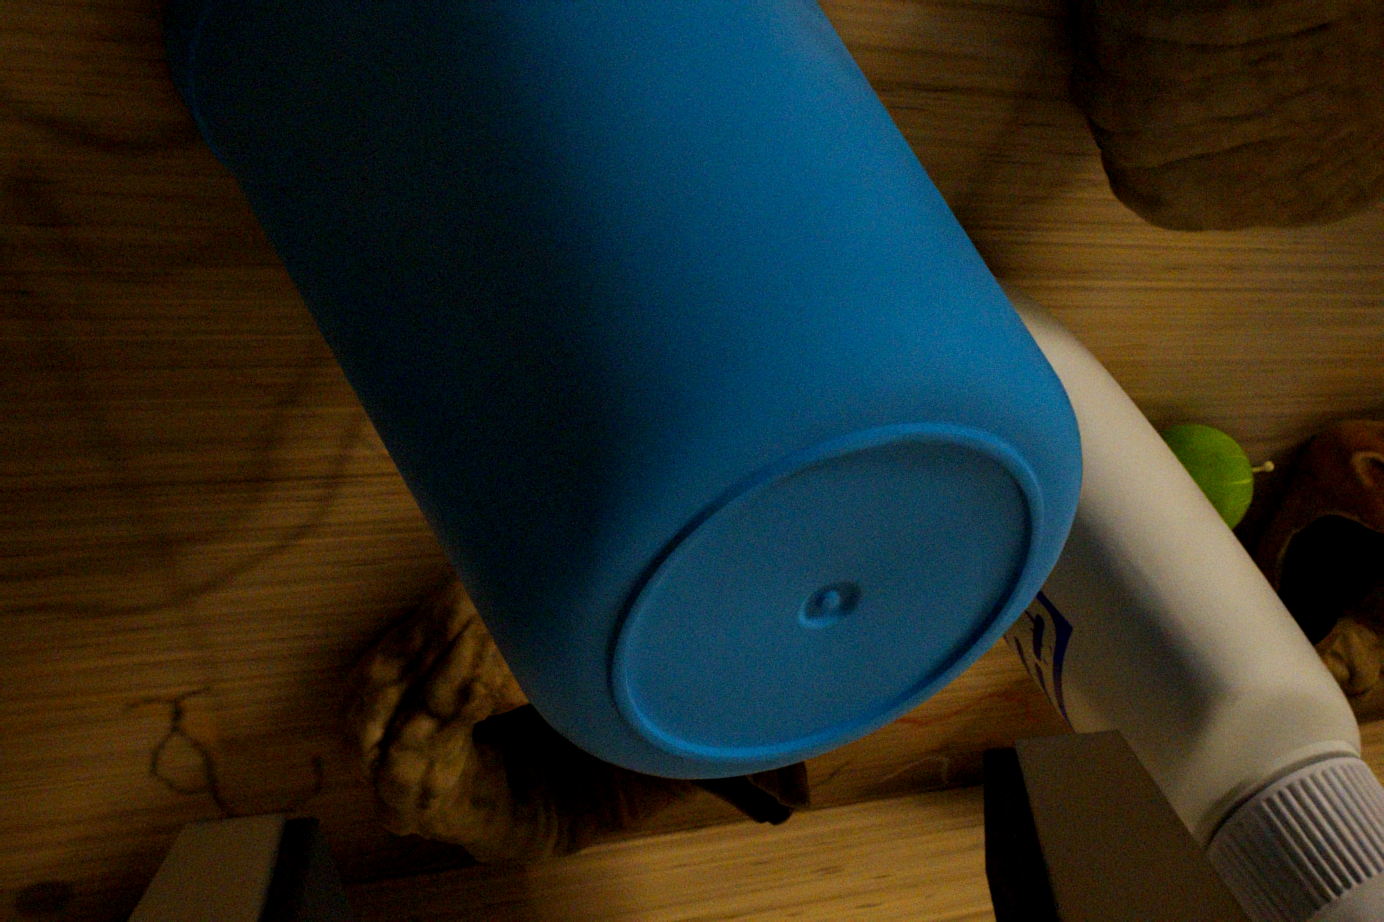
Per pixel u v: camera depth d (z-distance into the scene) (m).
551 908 0.316
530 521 0.120
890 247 0.123
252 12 0.167
